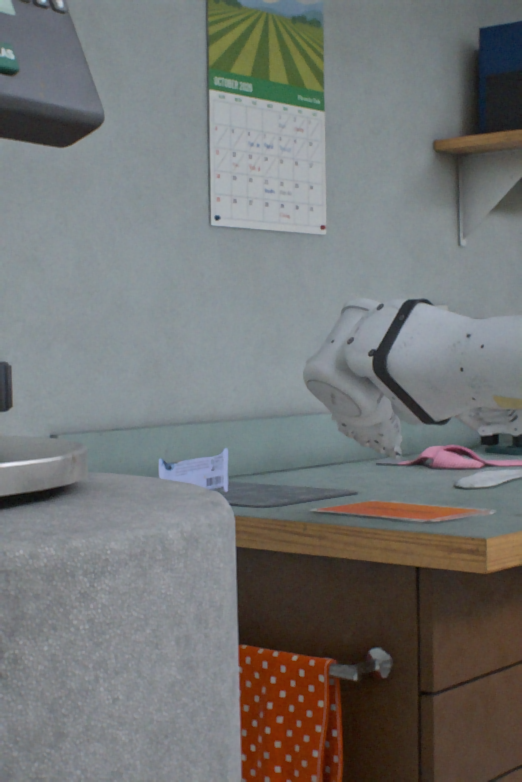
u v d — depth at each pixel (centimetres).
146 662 47.8
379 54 256.3
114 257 205.0
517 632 172.4
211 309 221.5
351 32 249.5
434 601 157.8
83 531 47.2
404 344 122.8
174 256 214.8
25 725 44.0
